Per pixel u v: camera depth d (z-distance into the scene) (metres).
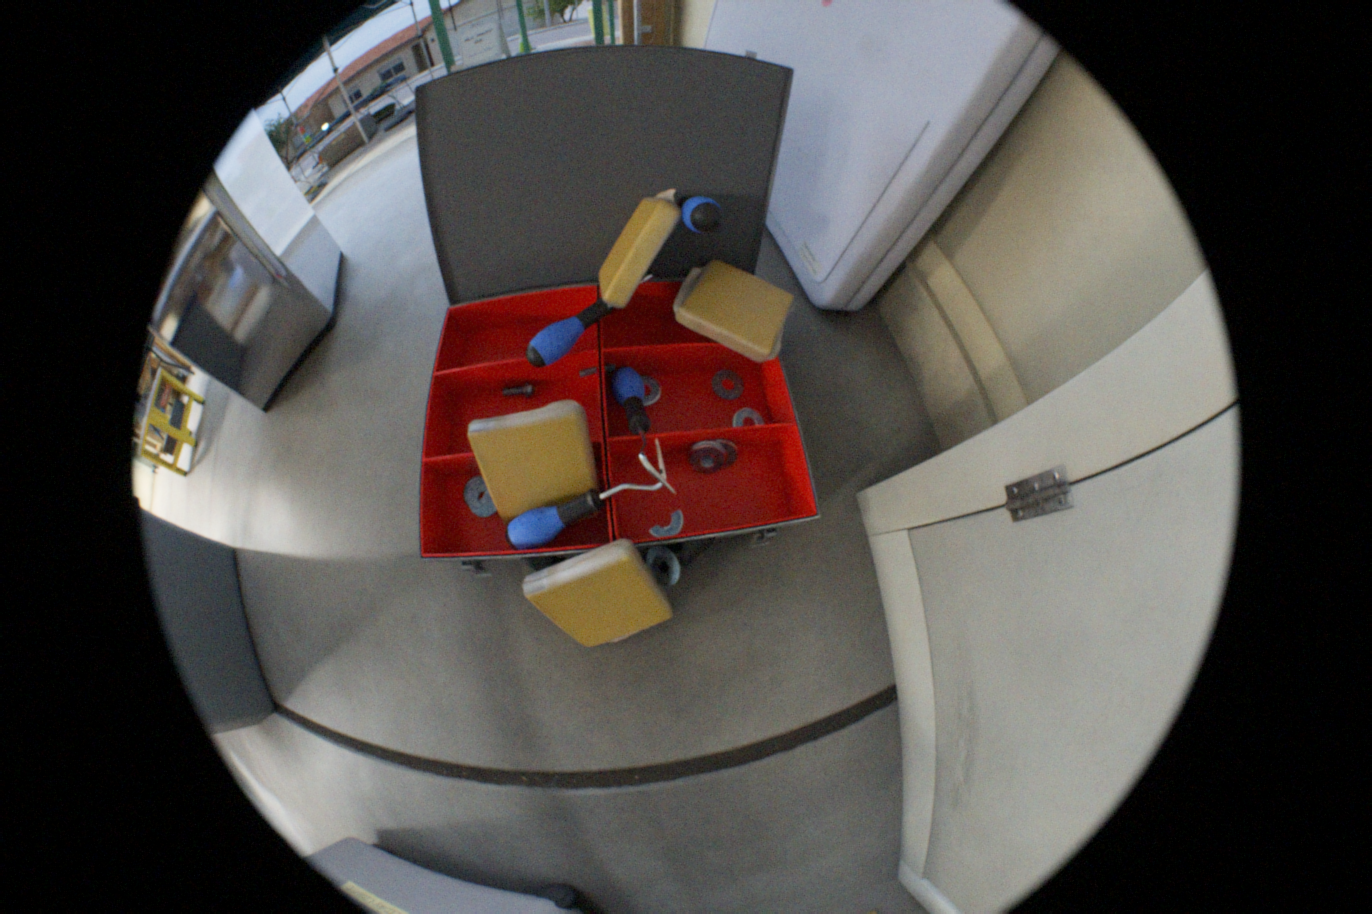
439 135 0.208
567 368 0.411
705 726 0.354
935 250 0.379
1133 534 0.073
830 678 0.374
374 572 0.381
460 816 0.262
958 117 0.150
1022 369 0.304
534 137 0.258
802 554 0.422
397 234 0.608
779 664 0.381
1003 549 0.199
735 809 0.311
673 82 0.235
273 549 0.356
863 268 0.401
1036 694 0.134
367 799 0.219
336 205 0.767
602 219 0.369
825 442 0.465
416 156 0.807
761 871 0.261
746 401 0.471
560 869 0.247
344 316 0.525
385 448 0.438
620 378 0.401
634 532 0.398
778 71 0.225
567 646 0.378
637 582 0.322
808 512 0.387
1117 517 0.088
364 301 0.535
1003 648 0.187
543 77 0.196
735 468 0.440
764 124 0.289
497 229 0.339
